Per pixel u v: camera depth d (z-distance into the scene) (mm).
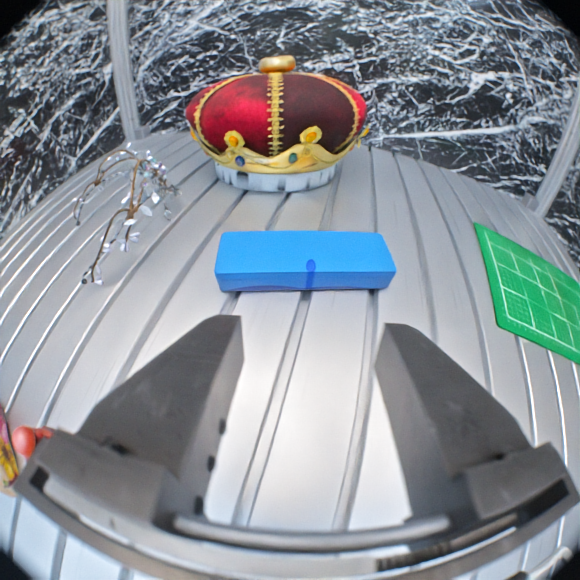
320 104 222
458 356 185
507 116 330
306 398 164
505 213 390
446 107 385
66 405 137
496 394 160
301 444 143
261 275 203
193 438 51
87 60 295
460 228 318
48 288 214
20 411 119
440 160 488
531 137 332
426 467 50
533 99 260
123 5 238
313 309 212
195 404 61
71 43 216
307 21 314
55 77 243
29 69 163
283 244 220
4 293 199
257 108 217
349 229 288
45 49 164
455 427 53
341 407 160
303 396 165
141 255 247
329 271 204
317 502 118
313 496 121
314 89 220
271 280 209
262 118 226
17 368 143
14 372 140
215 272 200
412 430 64
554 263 300
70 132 376
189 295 215
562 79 169
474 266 264
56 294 206
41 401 132
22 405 123
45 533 60
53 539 60
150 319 198
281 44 369
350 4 261
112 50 339
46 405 131
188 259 245
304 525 108
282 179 320
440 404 61
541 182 397
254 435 146
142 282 222
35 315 185
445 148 460
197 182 357
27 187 318
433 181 425
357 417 166
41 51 158
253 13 309
